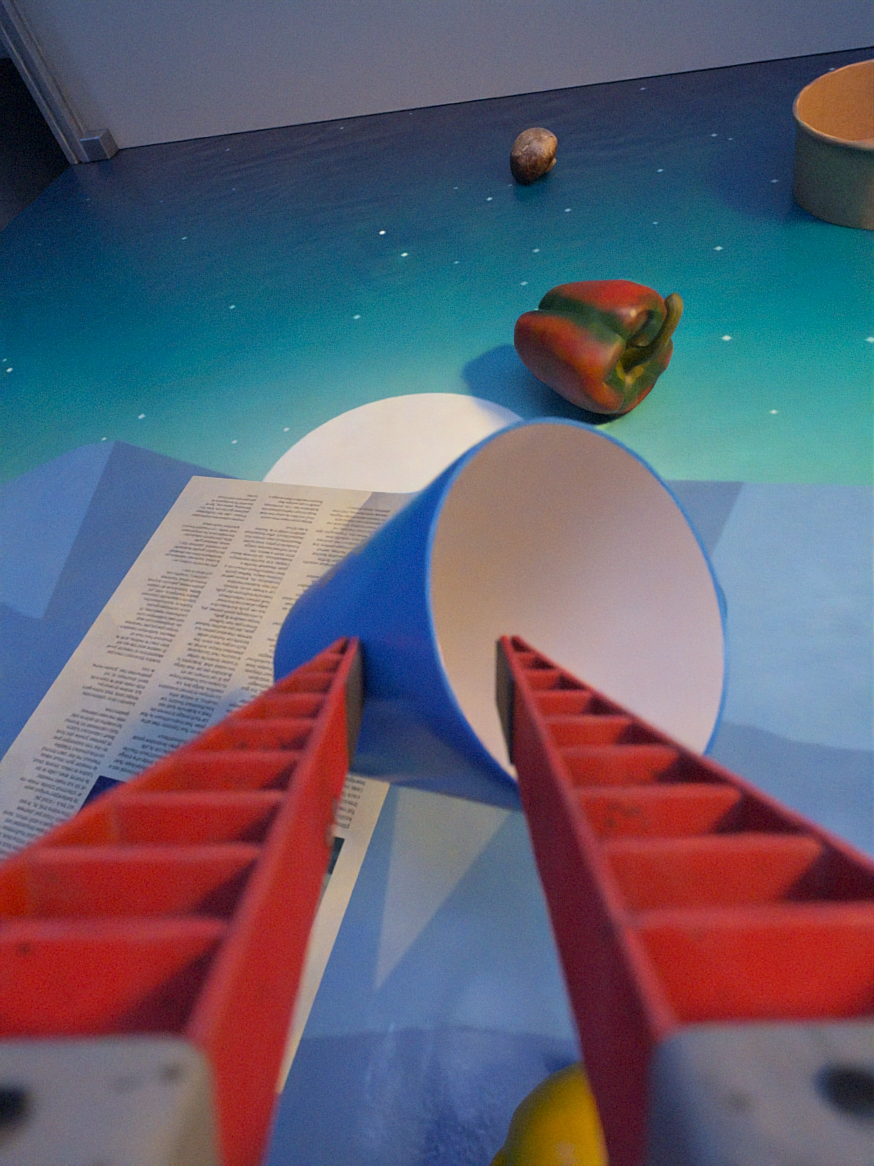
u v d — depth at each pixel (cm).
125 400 57.6
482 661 24.8
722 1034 5.1
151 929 6.3
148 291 68.3
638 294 40.9
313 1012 28.4
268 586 42.5
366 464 47.5
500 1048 26.5
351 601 17.1
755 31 71.6
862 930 6.5
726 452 42.1
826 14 69.5
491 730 23.0
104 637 42.5
